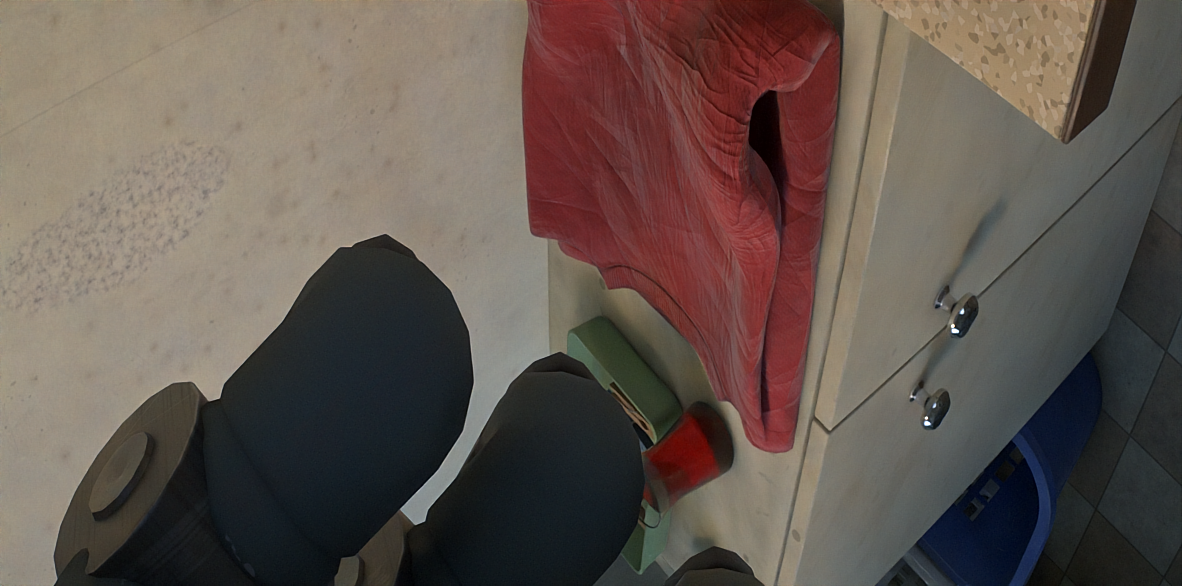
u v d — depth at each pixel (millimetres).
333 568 80
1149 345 1373
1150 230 1310
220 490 74
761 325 725
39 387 752
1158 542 1466
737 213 668
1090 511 1574
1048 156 849
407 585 90
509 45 914
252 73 757
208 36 717
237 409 75
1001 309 951
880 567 1087
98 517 75
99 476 78
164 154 738
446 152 927
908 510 1053
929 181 704
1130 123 983
